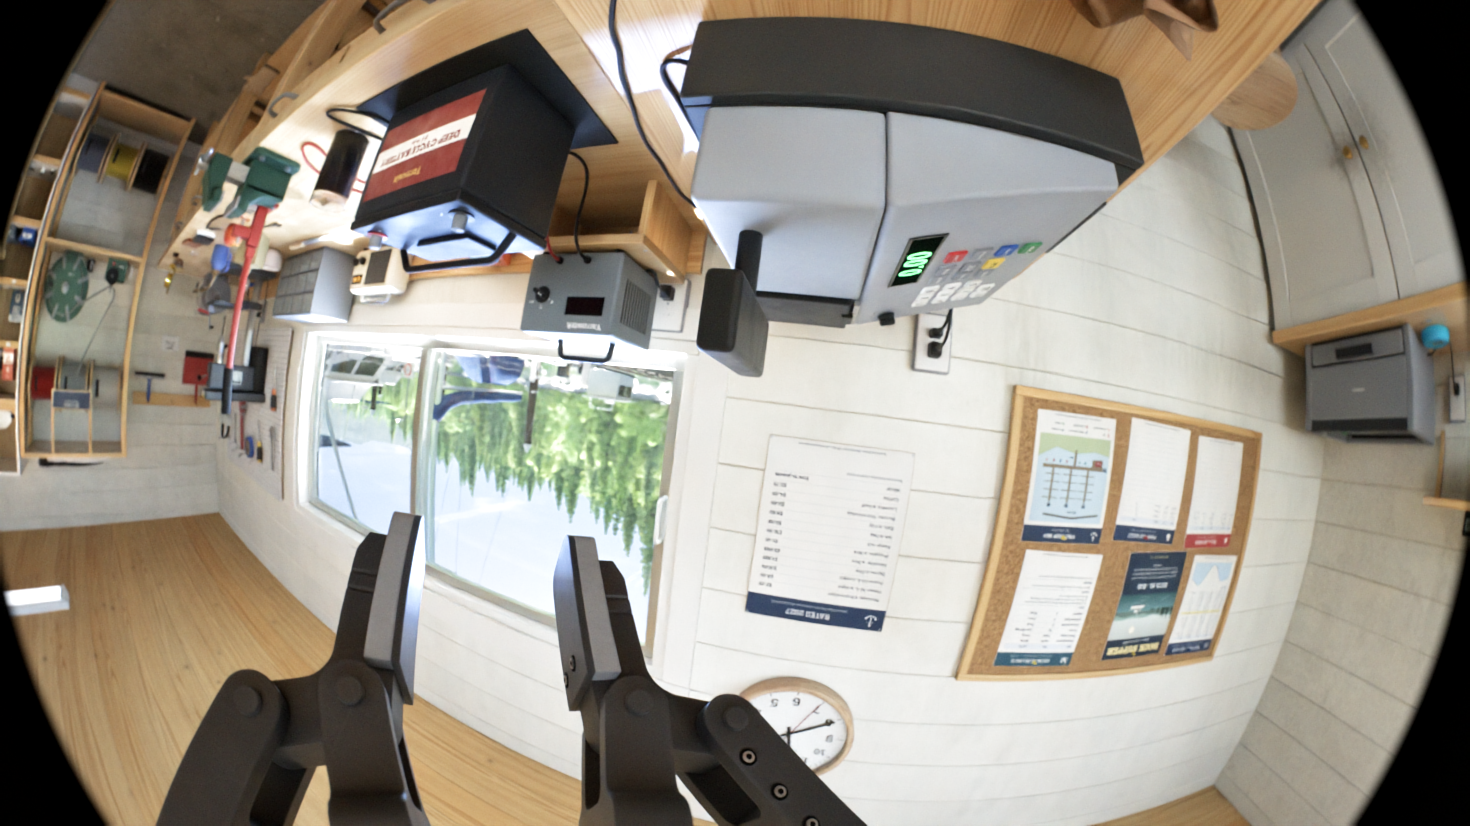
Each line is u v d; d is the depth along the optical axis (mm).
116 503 753
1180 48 123
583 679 71
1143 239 722
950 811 770
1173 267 701
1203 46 127
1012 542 778
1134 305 733
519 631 1013
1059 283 778
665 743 62
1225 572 623
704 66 300
